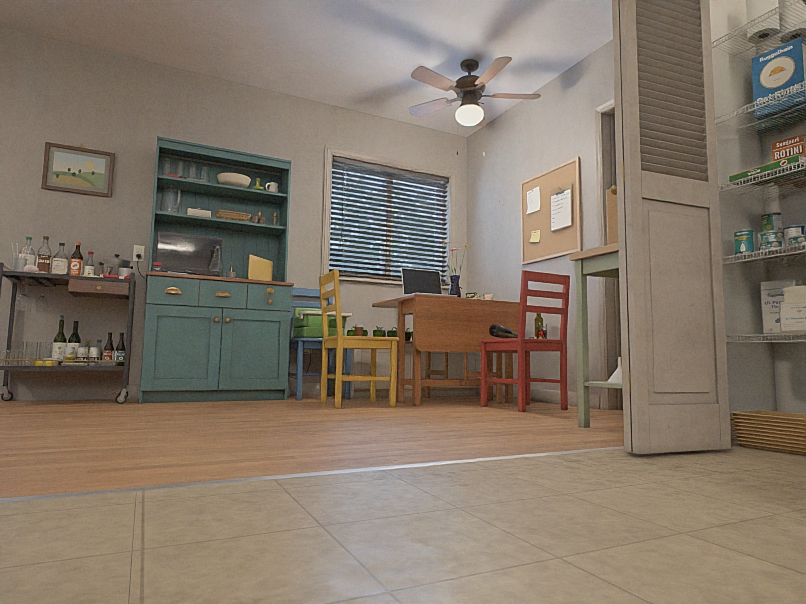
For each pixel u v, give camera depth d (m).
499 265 4.589
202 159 4.043
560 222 3.888
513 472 1.484
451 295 3.641
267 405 3.362
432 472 1.466
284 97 4.400
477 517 1.057
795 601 0.707
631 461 1.677
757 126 2.397
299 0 3.248
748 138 2.476
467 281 5.037
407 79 4.147
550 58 3.827
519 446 1.932
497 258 4.622
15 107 3.551
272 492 1.224
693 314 1.880
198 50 3.799
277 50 3.783
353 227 4.634
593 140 3.684
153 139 3.918
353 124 4.662
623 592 0.725
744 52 2.524
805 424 1.825
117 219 3.765
